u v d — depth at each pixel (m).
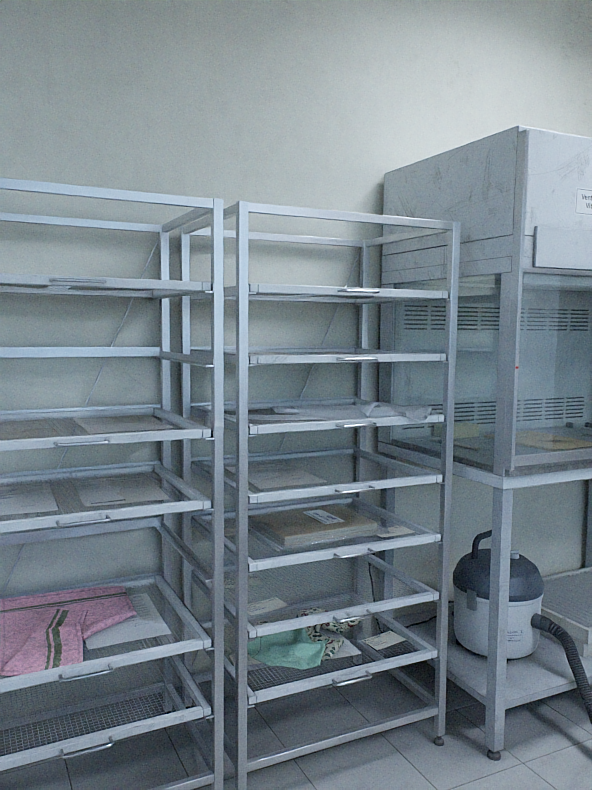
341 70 2.324
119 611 1.911
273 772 1.966
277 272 2.288
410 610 2.673
